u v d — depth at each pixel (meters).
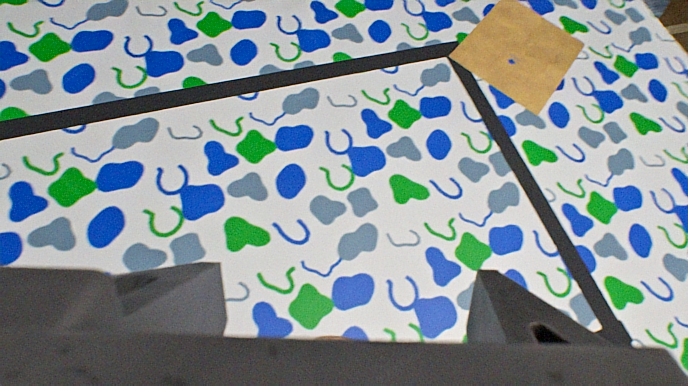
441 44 0.833
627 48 0.922
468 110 0.775
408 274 0.626
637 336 0.644
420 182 0.695
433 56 0.817
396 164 0.702
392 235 0.648
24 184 0.590
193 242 0.595
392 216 0.661
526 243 0.680
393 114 0.744
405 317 0.599
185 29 0.747
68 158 0.616
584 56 0.888
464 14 0.881
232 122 0.685
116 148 0.634
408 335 0.589
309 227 0.632
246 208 0.628
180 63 0.716
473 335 0.097
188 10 0.766
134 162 0.629
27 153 0.609
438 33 0.845
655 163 0.796
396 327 0.591
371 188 0.676
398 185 0.686
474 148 0.741
